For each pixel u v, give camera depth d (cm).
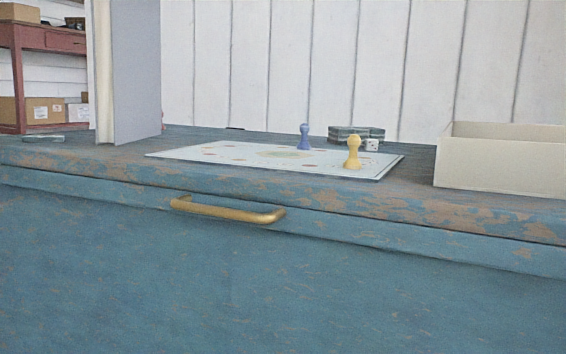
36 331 62.5
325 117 94.7
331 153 60.3
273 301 47.2
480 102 82.8
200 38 104.0
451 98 84.6
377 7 87.7
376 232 40.2
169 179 48.5
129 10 64.6
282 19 95.6
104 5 60.0
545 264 35.4
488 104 82.3
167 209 49.1
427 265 40.4
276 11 95.9
